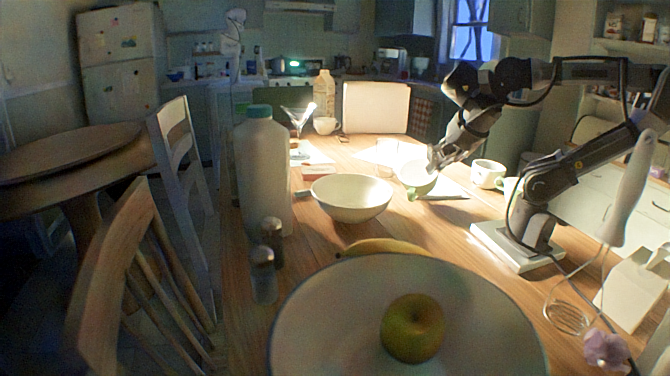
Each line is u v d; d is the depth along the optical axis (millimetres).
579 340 301
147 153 956
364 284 360
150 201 476
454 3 2537
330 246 518
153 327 1131
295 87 1571
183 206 745
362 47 3438
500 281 428
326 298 335
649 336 276
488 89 437
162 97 2470
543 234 440
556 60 354
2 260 1324
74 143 979
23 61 1199
